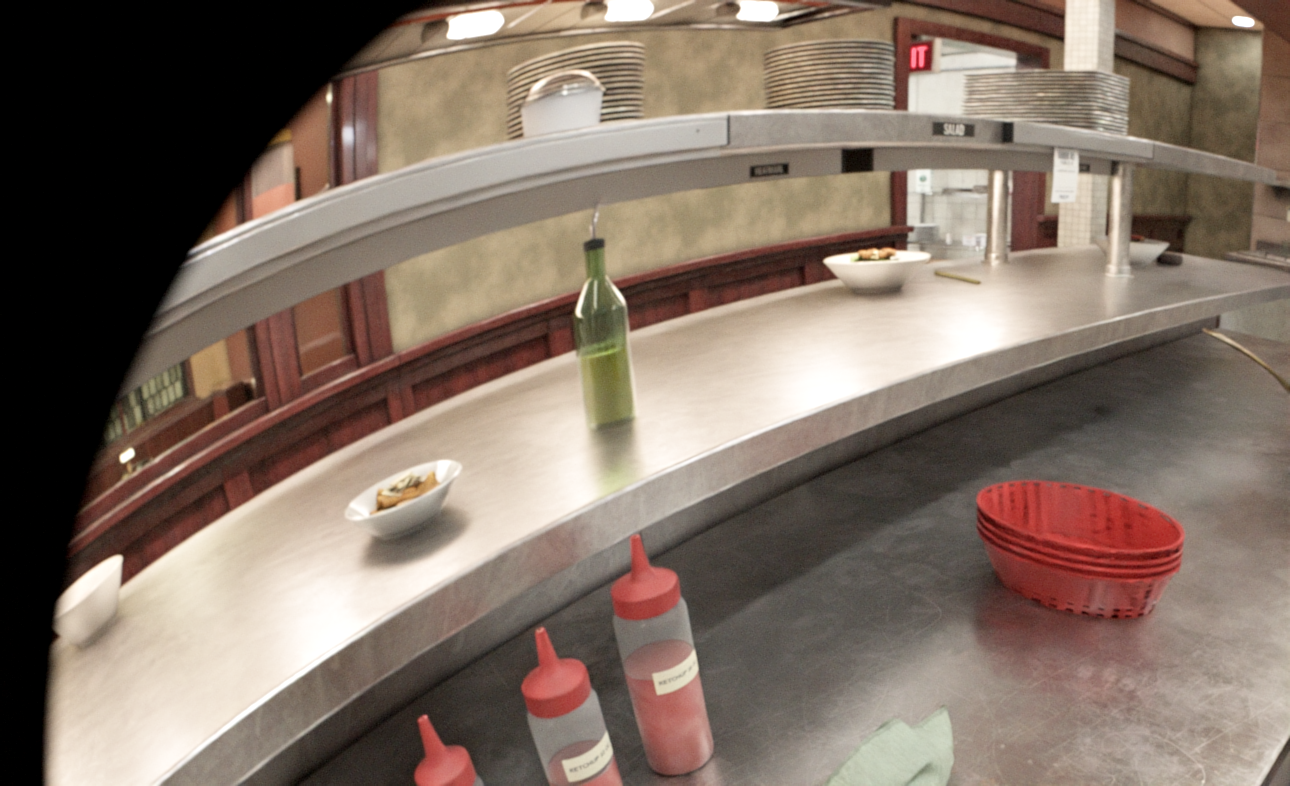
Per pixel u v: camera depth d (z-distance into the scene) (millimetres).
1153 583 893
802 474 1239
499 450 769
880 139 866
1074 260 1939
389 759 720
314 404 1669
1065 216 2522
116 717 401
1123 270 1680
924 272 1669
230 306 410
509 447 773
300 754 686
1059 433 1432
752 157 845
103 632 523
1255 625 936
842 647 876
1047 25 3517
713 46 2202
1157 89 4793
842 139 819
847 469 1278
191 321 379
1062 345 1147
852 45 1018
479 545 575
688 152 663
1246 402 1687
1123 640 899
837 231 3238
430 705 792
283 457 1696
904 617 924
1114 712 800
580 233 2249
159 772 354
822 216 3124
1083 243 2552
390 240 528
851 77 1064
